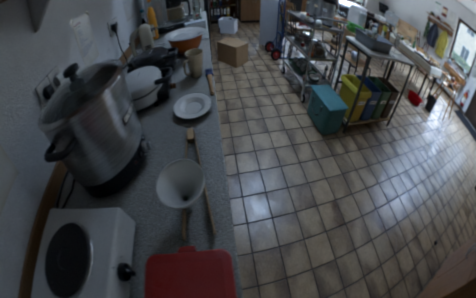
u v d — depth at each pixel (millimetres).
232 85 2525
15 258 201
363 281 925
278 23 3137
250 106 2201
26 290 195
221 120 2052
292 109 2151
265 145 1794
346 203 1339
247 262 1129
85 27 608
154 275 266
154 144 557
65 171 483
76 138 292
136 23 1256
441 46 2656
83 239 273
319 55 1955
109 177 391
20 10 221
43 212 347
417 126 1937
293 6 2489
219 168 492
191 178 380
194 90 746
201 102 670
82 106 282
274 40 3122
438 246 853
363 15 2079
